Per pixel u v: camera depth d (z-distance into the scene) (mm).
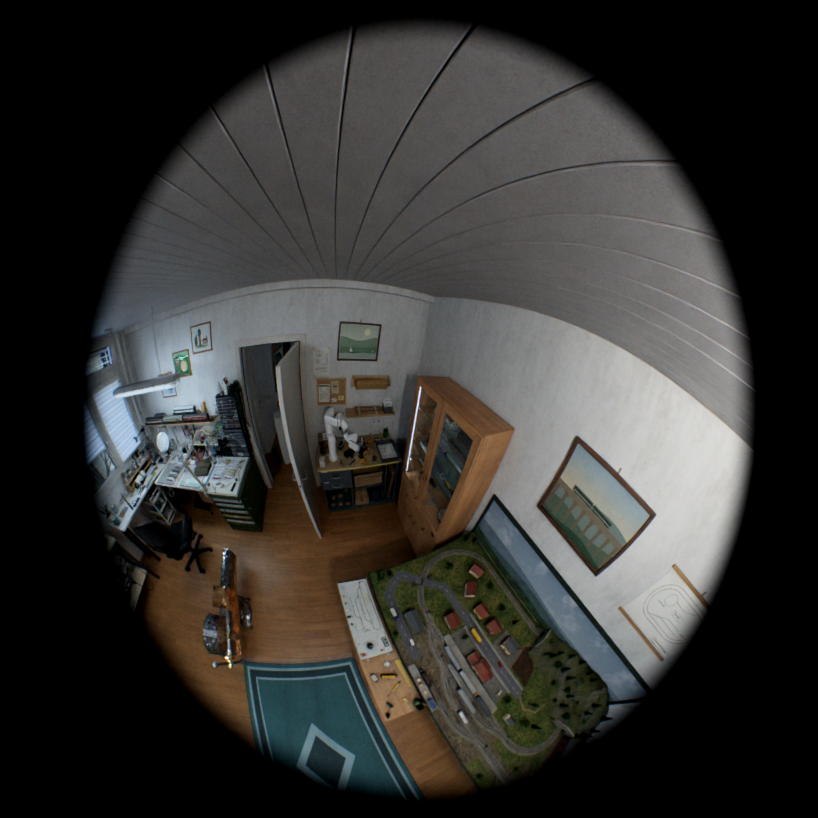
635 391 365
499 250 392
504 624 701
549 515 831
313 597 1092
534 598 750
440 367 2008
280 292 1243
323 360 1832
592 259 166
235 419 1342
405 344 2237
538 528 903
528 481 1037
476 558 1284
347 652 700
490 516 1343
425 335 2277
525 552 956
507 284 677
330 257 701
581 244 156
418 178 174
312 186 152
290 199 164
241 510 1149
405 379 2453
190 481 671
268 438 2567
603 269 162
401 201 258
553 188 87
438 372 2049
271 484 2042
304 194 168
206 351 867
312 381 1863
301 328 1551
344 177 155
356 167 134
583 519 599
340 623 962
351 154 101
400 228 407
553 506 821
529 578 857
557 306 589
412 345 2286
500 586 1019
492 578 1097
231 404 1240
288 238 359
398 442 2865
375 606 838
